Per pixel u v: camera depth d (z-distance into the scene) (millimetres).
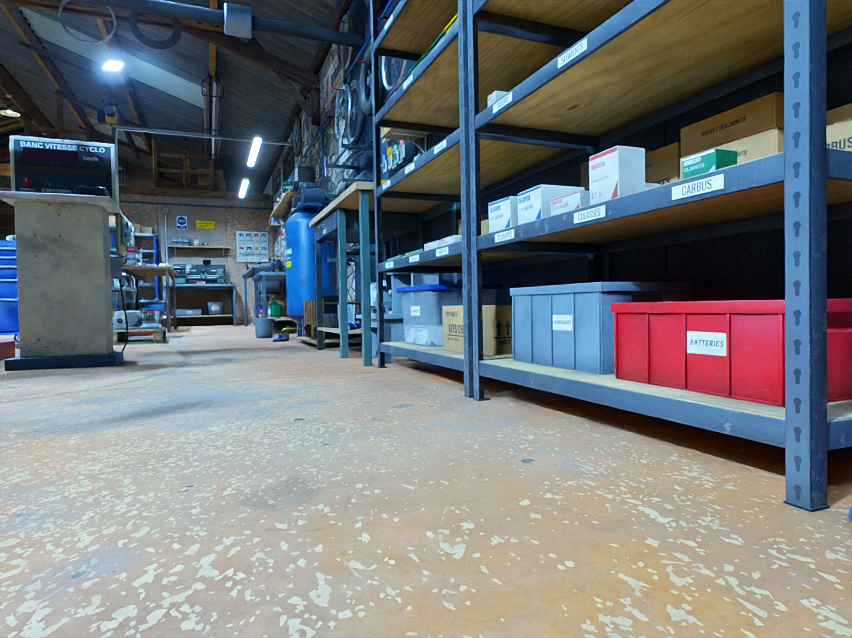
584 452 1042
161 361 3107
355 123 4827
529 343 1548
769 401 866
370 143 4162
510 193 2409
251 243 10704
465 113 1667
